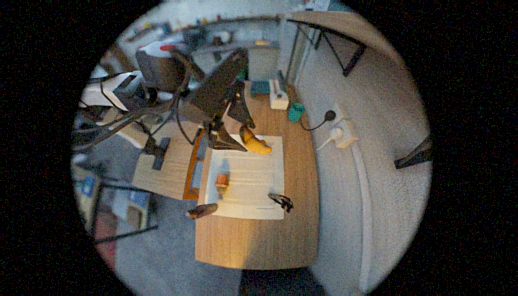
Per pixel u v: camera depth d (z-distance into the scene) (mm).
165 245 925
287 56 1128
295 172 446
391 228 105
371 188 185
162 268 780
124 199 929
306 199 401
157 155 415
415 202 72
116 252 727
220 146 197
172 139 487
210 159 475
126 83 94
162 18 664
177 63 80
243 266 302
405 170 101
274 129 528
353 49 173
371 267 107
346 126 254
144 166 432
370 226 152
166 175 414
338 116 286
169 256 869
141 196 953
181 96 130
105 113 139
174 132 504
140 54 57
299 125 539
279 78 506
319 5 74
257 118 557
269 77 1603
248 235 355
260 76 1598
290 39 882
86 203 295
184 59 60
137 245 860
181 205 1151
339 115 280
